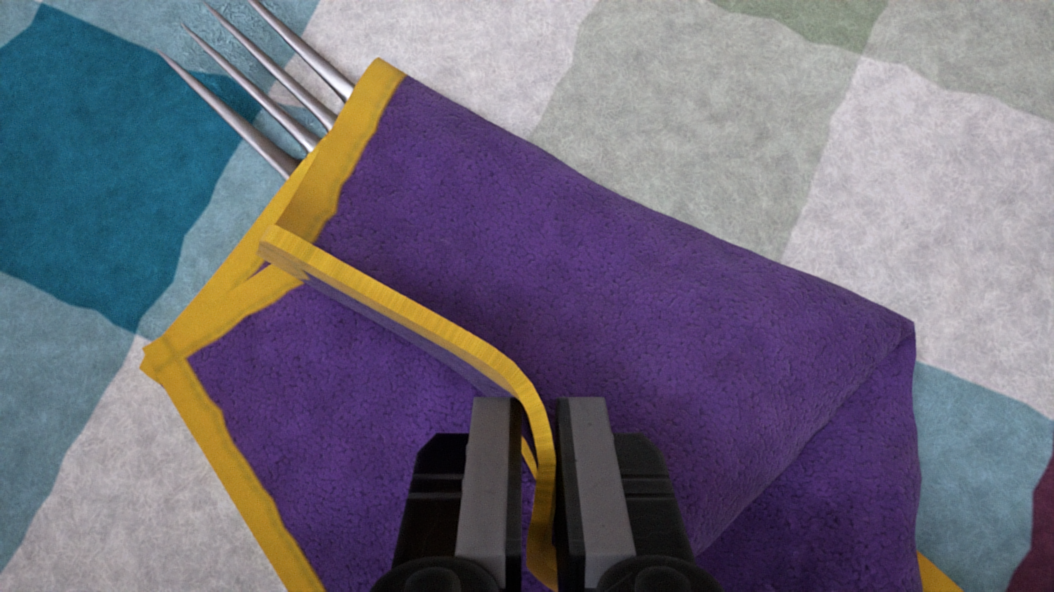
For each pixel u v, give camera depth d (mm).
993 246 177
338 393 170
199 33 199
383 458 167
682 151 186
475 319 150
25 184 190
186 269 186
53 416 179
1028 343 172
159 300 184
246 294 176
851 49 189
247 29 198
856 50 189
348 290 104
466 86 192
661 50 192
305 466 167
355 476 166
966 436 166
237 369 173
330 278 102
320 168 153
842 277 177
